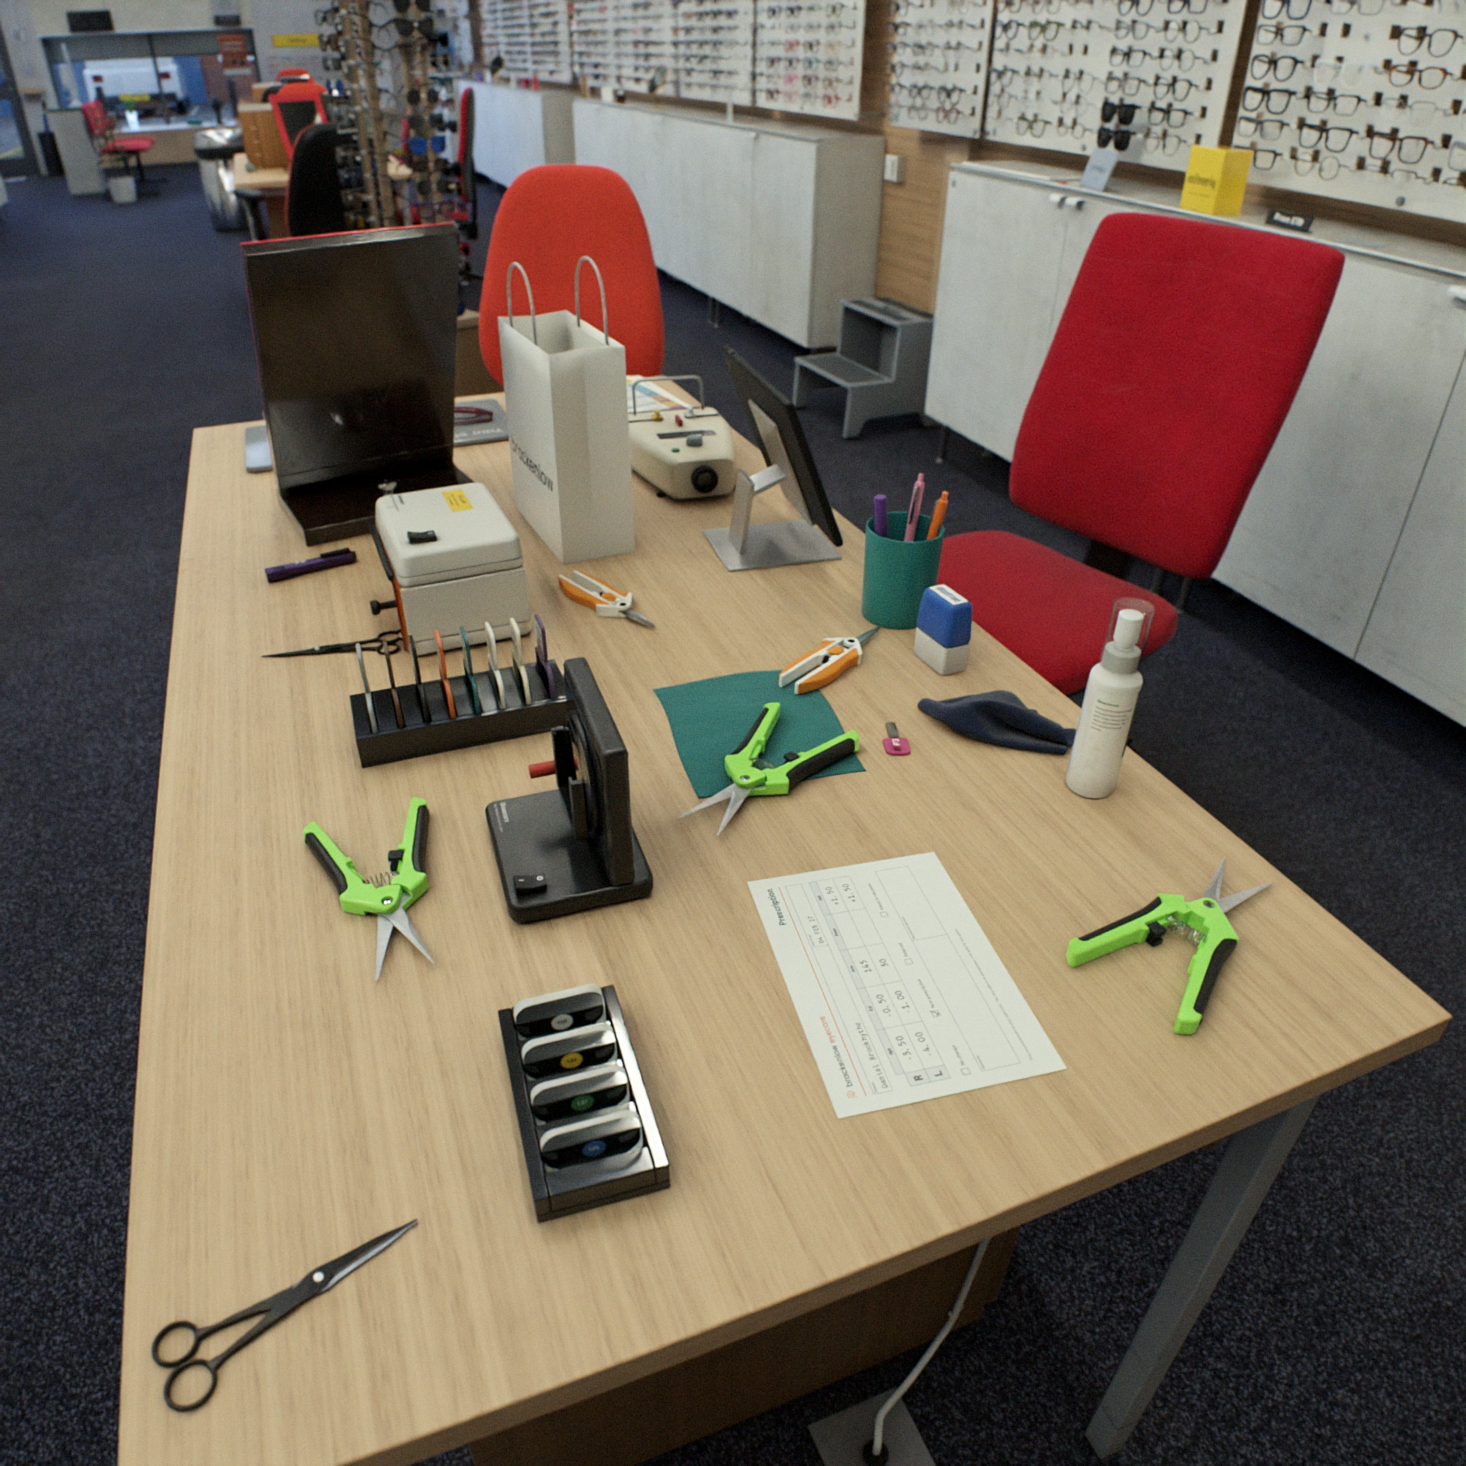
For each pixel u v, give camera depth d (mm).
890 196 4021
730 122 4581
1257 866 792
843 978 697
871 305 3906
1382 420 2020
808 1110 612
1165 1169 1383
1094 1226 1316
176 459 3657
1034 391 1948
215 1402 472
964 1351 1187
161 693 2361
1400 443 1994
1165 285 1760
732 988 690
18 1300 1213
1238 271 1666
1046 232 2814
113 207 9452
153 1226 544
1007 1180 574
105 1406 1118
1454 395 1872
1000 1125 604
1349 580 2169
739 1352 1025
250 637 1079
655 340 2417
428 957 700
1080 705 2343
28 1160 1372
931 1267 1083
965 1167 581
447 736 903
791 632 1093
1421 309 1894
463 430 1602
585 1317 510
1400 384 1967
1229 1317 1215
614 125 5972
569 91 7396
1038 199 2814
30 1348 1167
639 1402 1005
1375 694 2394
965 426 3370
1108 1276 1260
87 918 1760
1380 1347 1179
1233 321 1672
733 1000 682
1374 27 2015
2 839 1929
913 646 1071
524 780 878
